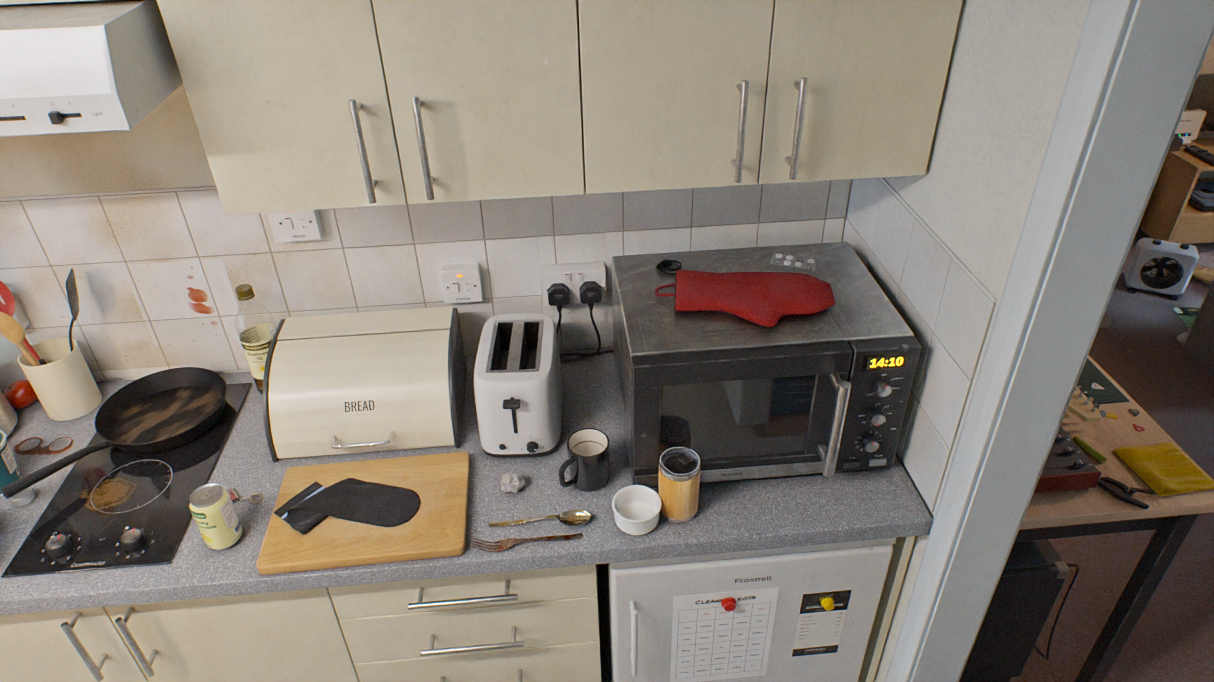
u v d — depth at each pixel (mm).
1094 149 982
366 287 1784
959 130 1288
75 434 1702
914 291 1479
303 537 1425
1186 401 3109
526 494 1532
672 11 1200
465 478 1540
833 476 1555
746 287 1504
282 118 1236
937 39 1261
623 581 1502
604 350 1918
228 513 1403
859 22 1235
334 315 1732
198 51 1169
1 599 1352
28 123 1055
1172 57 924
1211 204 3859
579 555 1419
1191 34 910
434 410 1610
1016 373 1178
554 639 1615
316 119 1241
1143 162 998
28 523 1494
